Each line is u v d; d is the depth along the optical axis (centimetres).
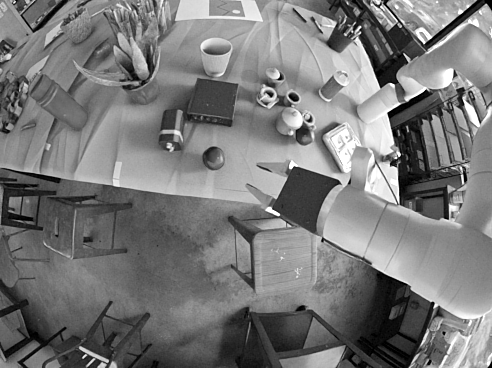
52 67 42.4
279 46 60.7
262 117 53.6
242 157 50.7
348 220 14.7
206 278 126.6
